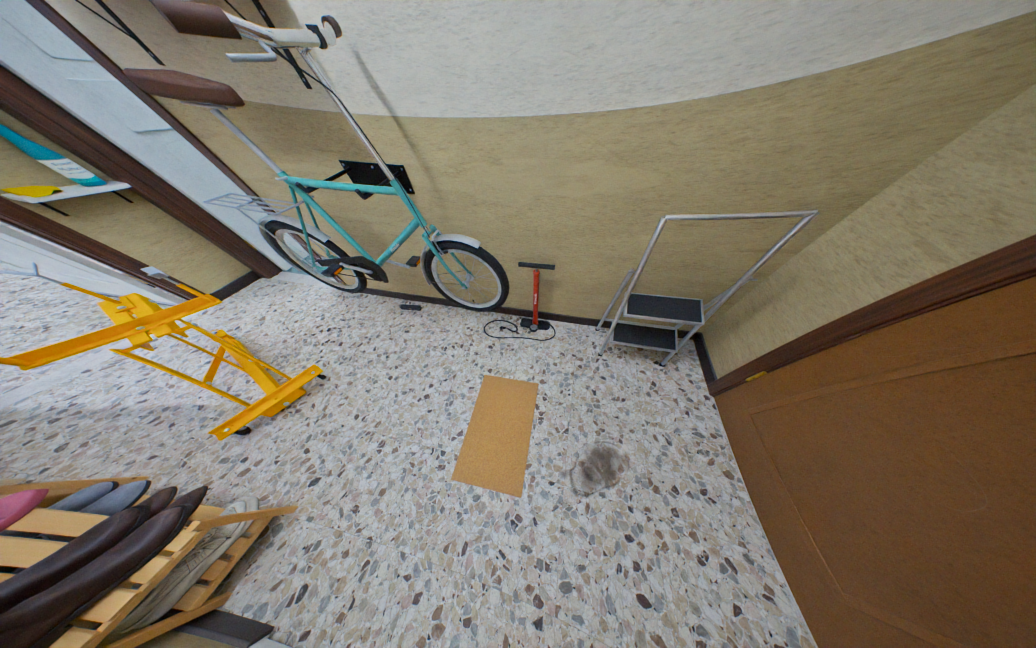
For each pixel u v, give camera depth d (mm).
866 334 790
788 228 957
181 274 1929
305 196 1052
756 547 970
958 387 654
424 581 955
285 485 1199
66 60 1554
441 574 961
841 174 828
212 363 1475
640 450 1171
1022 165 674
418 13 752
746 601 898
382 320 1857
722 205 930
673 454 1155
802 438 891
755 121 760
